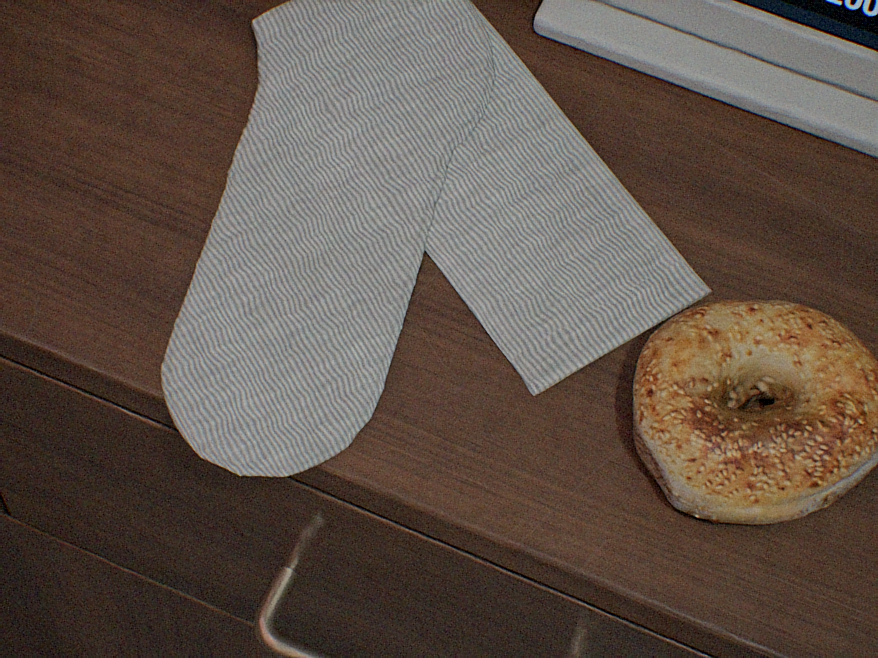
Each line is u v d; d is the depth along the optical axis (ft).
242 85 2.677
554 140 2.627
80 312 2.504
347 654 3.003
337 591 2.773
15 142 2.628
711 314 2.390
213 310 2.494
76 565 3.232
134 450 2.643
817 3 2.576
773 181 2.614
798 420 2.328
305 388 2.443
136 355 2.475
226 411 2.426
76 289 2.520
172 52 2.702
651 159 2.628
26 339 2.486
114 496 2.845
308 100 2.645
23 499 3.049
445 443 2.422
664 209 2.590
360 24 2.699
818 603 2.328
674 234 2.572
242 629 3.132
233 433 2.414
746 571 2.346
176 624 3.272
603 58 2.707
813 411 2.334
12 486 3.017
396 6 2.716
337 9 2.704
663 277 2.527
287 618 2.980
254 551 2.782
